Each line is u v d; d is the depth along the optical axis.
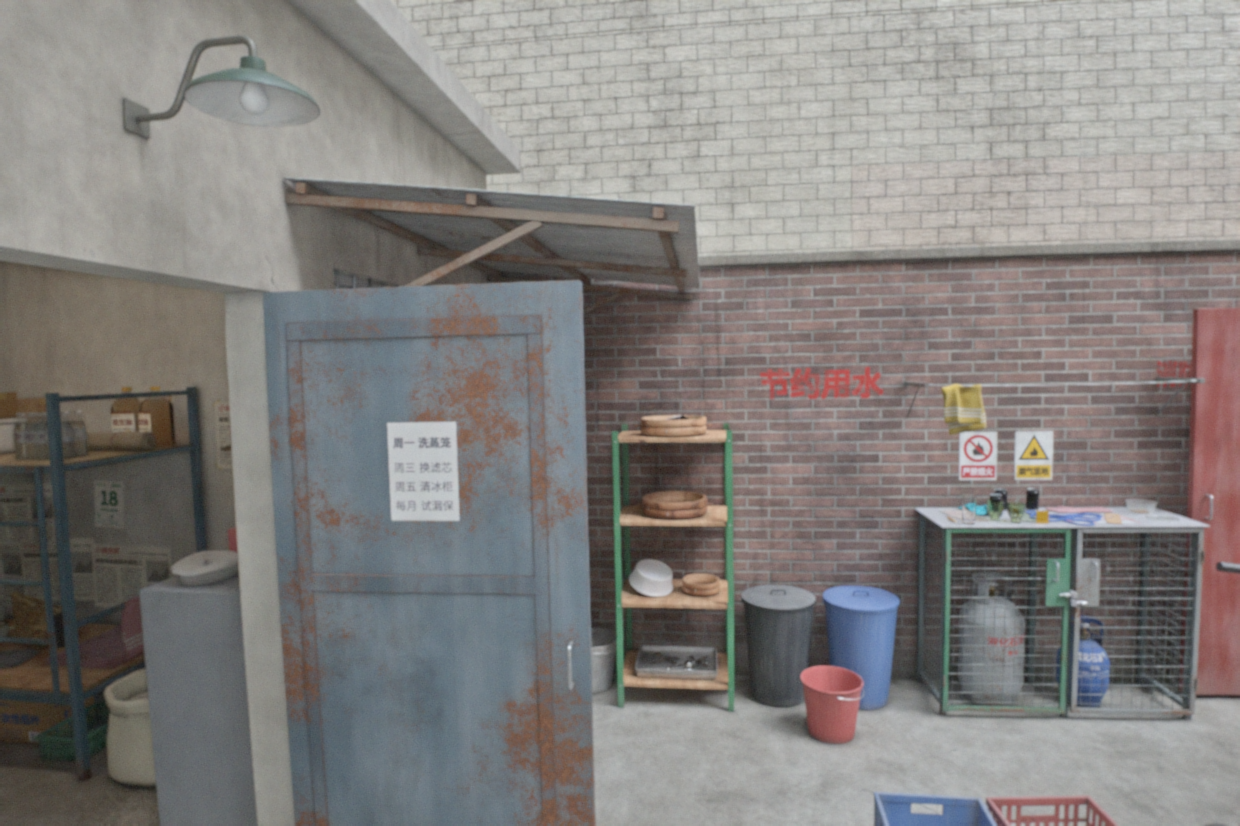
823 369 3.857
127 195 1.486
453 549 1.937
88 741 3.346
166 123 1.597
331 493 1.960
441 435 1.919
